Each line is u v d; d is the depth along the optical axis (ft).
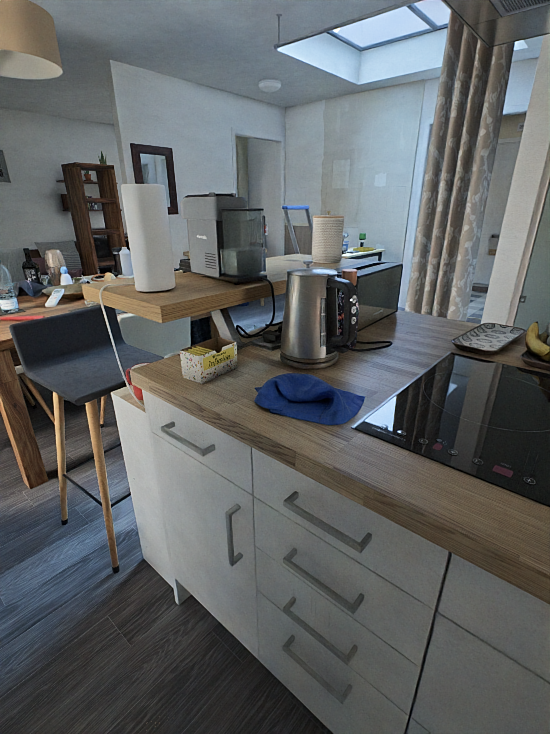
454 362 3.305
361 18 8.016
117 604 4.420
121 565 4.899
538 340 3.346
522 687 1.725
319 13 9.125
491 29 2.758
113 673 3.767
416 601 1.986
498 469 1.965
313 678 2.907
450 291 8.764
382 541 2.015
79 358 4.899
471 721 1.988
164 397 2.956
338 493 2.123
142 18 9.339
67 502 5.944
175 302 2.890
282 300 18.543
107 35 10.264
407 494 1.818
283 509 2.504
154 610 4.353
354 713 2.684
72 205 13.370
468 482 1.895
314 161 17.710
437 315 8.685
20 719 3.432
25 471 6.079
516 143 19.239
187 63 12.301
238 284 3.533
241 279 3.492
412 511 1.741
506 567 1.522
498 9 2.473
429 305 8.750
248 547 2.951
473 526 1.636
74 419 8.257
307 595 2.623
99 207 22.122
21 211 19.373
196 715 3.455
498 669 1.780
